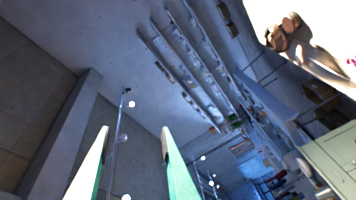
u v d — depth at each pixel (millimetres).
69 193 113
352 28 448
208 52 4836
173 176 136
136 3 3884
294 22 607
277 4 680
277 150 2505
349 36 470
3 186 2186
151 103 5473
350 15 431
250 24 3327
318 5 502
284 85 3684
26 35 3869
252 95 3005
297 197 3650
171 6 4037
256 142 3157
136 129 5539
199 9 4176
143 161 4901
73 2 3679
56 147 2542
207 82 5389
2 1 3473
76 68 4464
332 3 455
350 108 2085
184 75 5113
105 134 160
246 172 7738
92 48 4258
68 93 3980
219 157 6774
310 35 614
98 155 140
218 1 4148
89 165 131
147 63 4713
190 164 6374
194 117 6121
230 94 5814
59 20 3817
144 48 4473
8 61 3191
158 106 5585
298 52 754
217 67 4931
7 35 3488
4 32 3469
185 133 6498
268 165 4807
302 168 1949
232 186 8282
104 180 3476
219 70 4996
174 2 4001
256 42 3632
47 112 3270
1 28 3463
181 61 4411
